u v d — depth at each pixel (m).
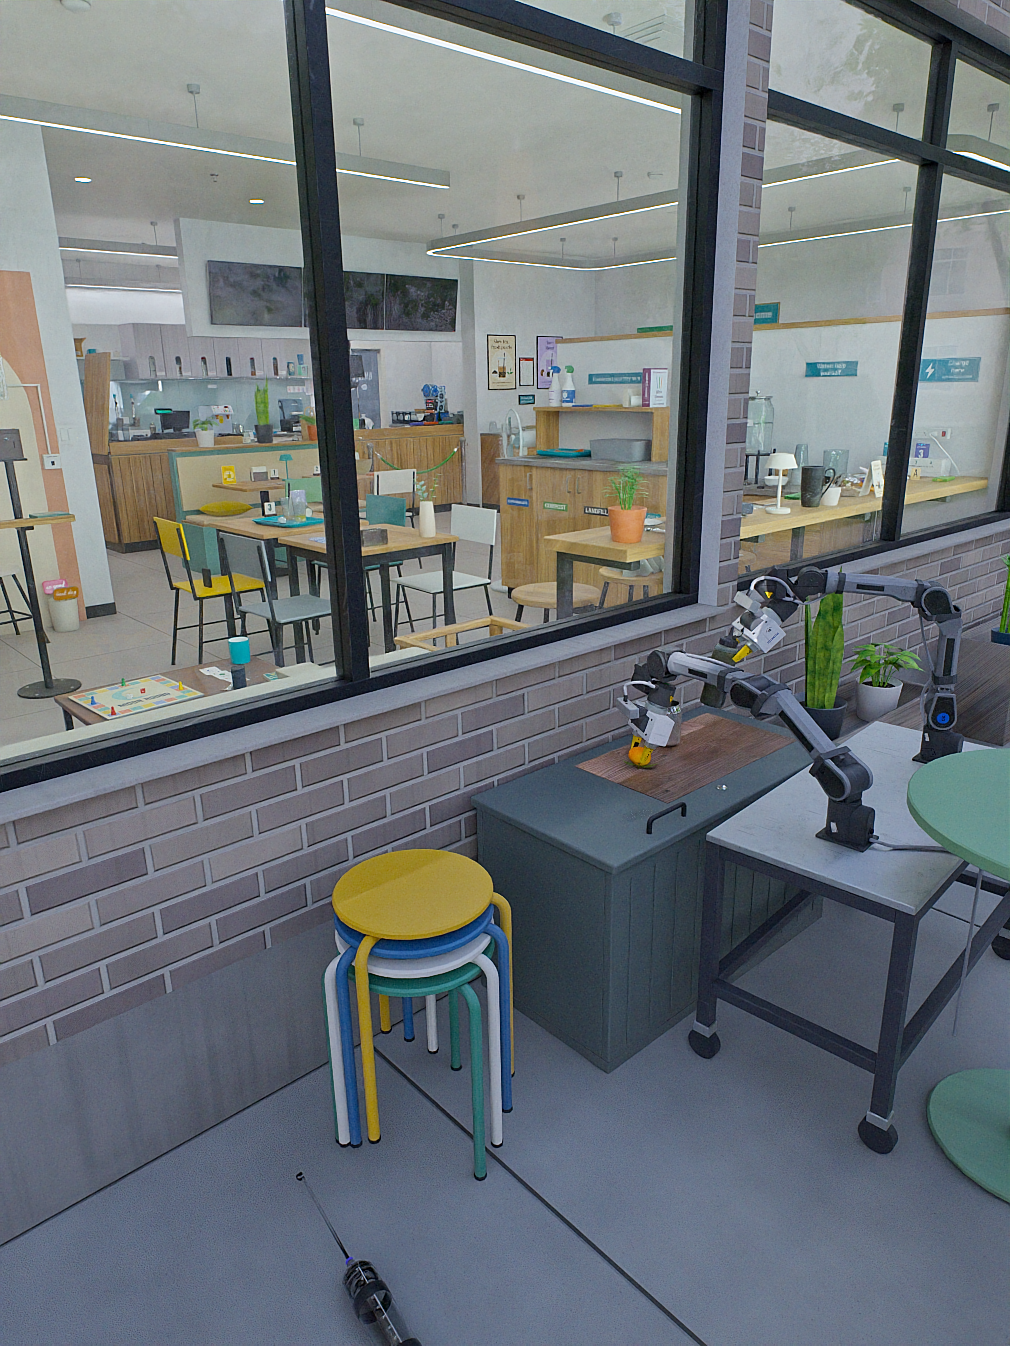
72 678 4.827
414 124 5.455
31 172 5.334
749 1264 1.552
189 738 1.714
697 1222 1.631
